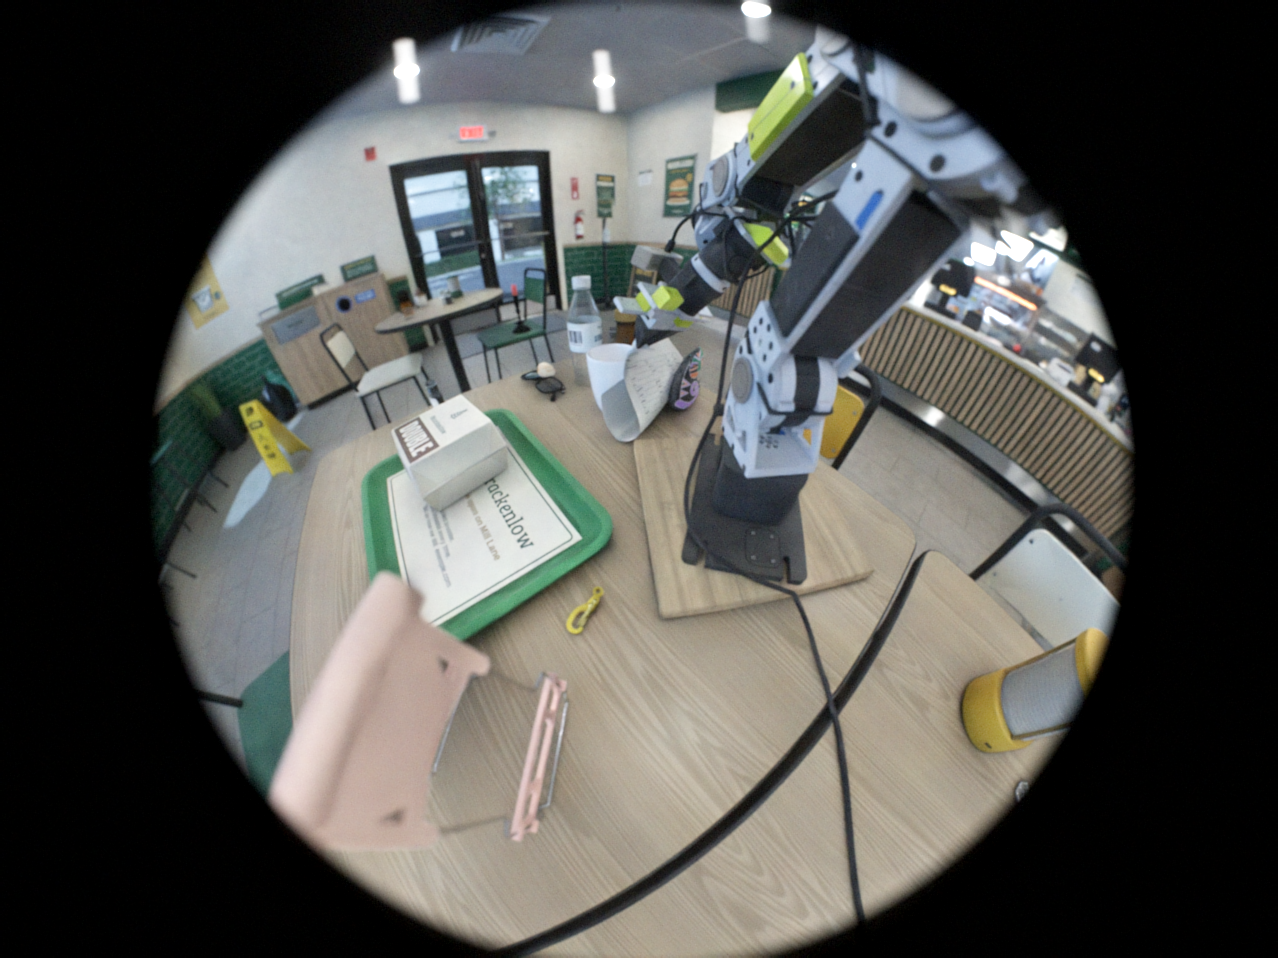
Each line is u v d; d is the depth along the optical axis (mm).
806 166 148
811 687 208
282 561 957
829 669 217
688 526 279
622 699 208
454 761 158
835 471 405
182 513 970
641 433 454
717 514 311
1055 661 96
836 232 106
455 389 2132
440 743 166
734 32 729
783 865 108
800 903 83
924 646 217
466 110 1505
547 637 242
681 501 336
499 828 128
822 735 178
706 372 2320
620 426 445
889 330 1772
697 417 490
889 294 128
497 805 140
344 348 1198
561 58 1069
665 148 2297
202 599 667
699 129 1897
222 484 1306
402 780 53
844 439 575
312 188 1166
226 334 1282
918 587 266
